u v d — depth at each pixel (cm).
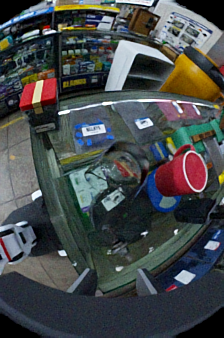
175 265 100.2
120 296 86.1
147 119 30.4
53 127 22.6
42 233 81.9
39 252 75.9
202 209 18.0
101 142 26.0
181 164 18.8
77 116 27.1
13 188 99.2
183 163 18.4
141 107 32.5
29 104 14.5
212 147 28.0
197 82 107.8
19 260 35.1
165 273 95.2
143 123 29.6
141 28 71.9
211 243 93.7
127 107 31.2
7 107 102.5
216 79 81.6
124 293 90.2
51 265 87.2
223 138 30.0
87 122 26.5
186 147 24.8
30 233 65.7
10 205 93.8
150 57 71.4
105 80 140.5
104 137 26.4
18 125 116.2
